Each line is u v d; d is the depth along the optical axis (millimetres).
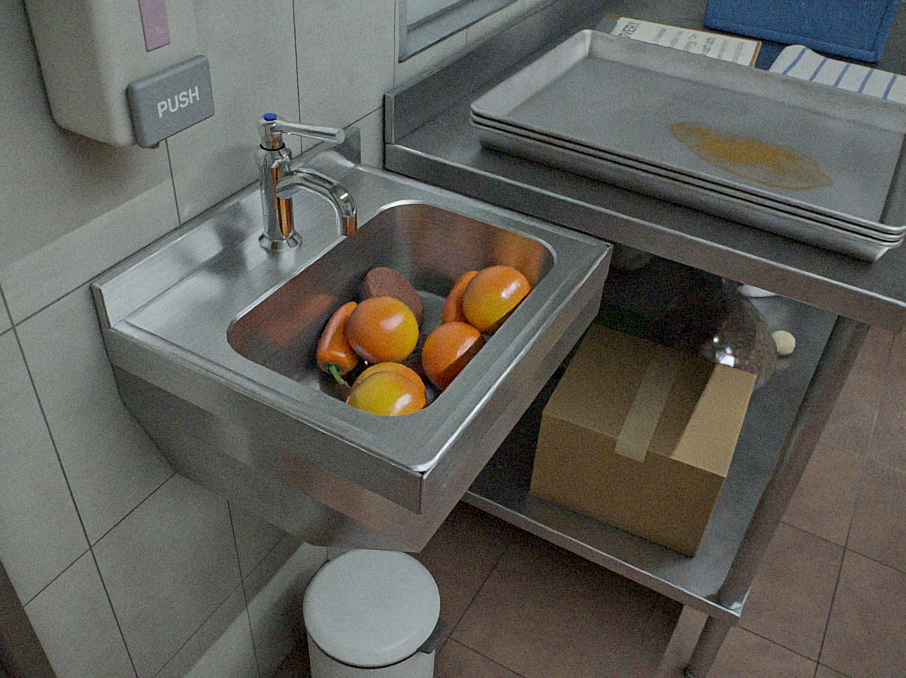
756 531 1188
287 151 839
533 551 1652
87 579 901
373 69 1048
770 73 1254
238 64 830
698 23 1615
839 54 1501
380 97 1086
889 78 1419
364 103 1057
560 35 1511
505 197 1074
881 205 1013
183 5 629
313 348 936
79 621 913
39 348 733
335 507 749
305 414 702
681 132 1148
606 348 1474
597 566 1631
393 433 692
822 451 1912
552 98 1217
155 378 785
